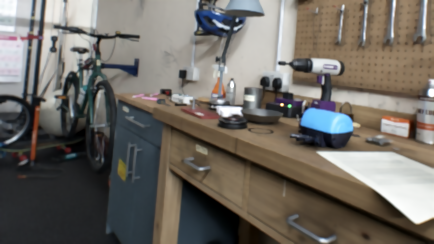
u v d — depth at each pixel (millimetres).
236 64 1757
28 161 2815
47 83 5299
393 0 1060
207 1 2044
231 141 801
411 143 884
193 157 996
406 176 580
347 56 1194
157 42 2587
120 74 3215
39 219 1978
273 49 1541
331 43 1254
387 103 1088
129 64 3041
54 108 3419
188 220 1355
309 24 1347
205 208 1410
